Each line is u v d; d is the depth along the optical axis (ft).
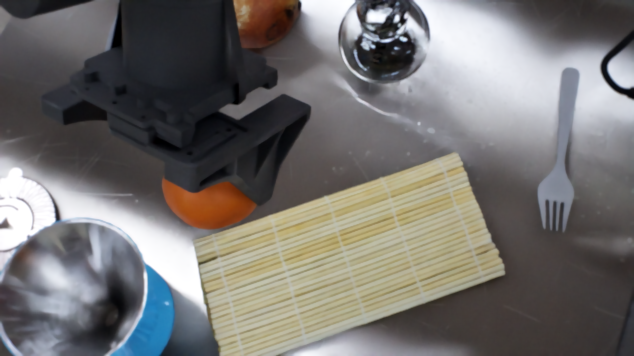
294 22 2.559
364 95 2.441
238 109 2.464
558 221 2.199
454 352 2.139
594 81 2.387
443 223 2.238
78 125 2.496
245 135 1.381
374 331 2.179
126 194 2.396
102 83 1.400
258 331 2.179
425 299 2.168
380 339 2.170
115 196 2.397
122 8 1.350
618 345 2.100
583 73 2.400
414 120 2.396
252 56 1.543
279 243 2.266
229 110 2.466
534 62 2.428
